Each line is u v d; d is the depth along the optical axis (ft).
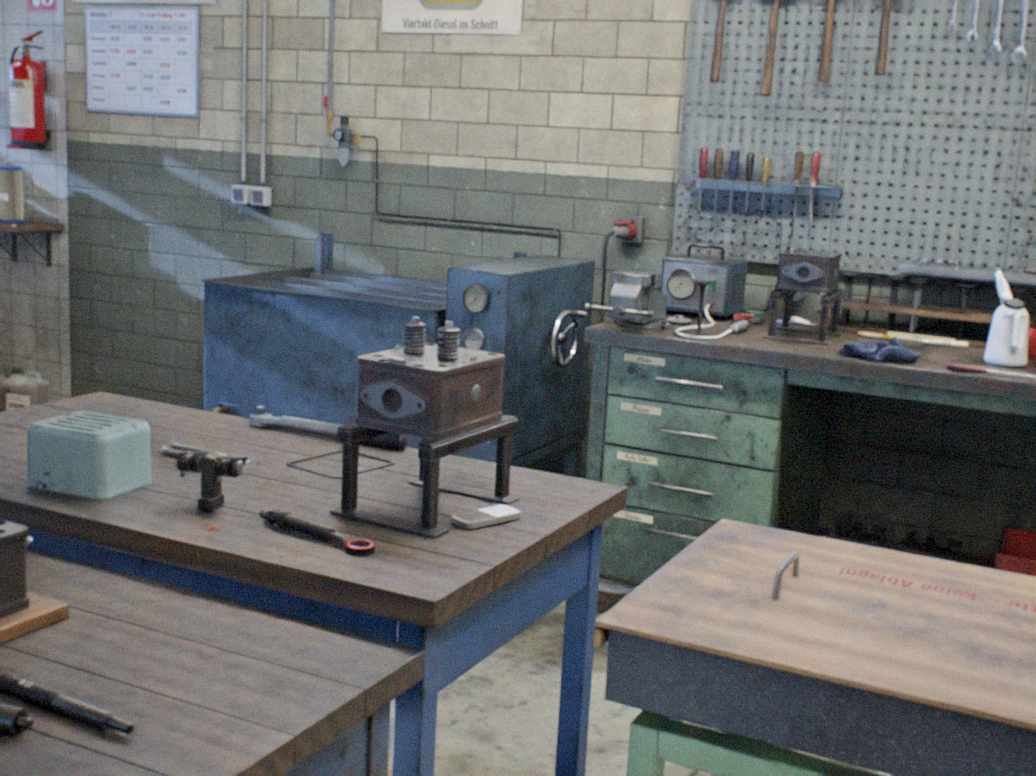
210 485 6.507
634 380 12.536
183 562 6.024
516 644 12.137
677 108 14.396
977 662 4.998
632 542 12.817
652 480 12.614
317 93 16.531
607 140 14.832
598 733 10.415
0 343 19.854
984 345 12.668
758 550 6.233
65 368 19.311
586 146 14.962
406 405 6.294
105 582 5.970
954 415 13.549
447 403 6.307
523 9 15.055
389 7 15.843
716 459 12.277
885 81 13.263
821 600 5.588
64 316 19.155
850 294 13.536
